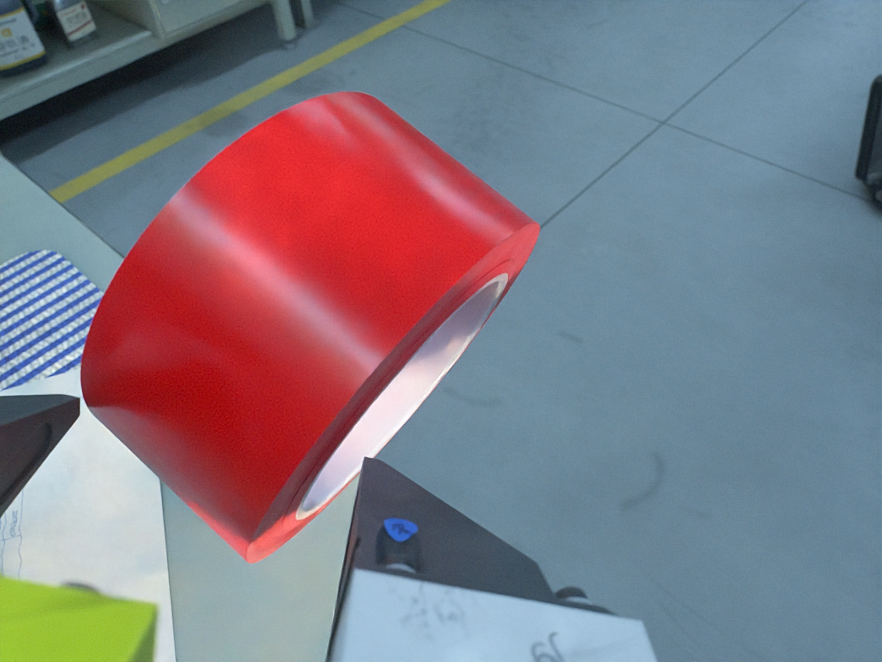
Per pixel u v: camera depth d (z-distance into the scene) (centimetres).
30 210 48.2
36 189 49.9
